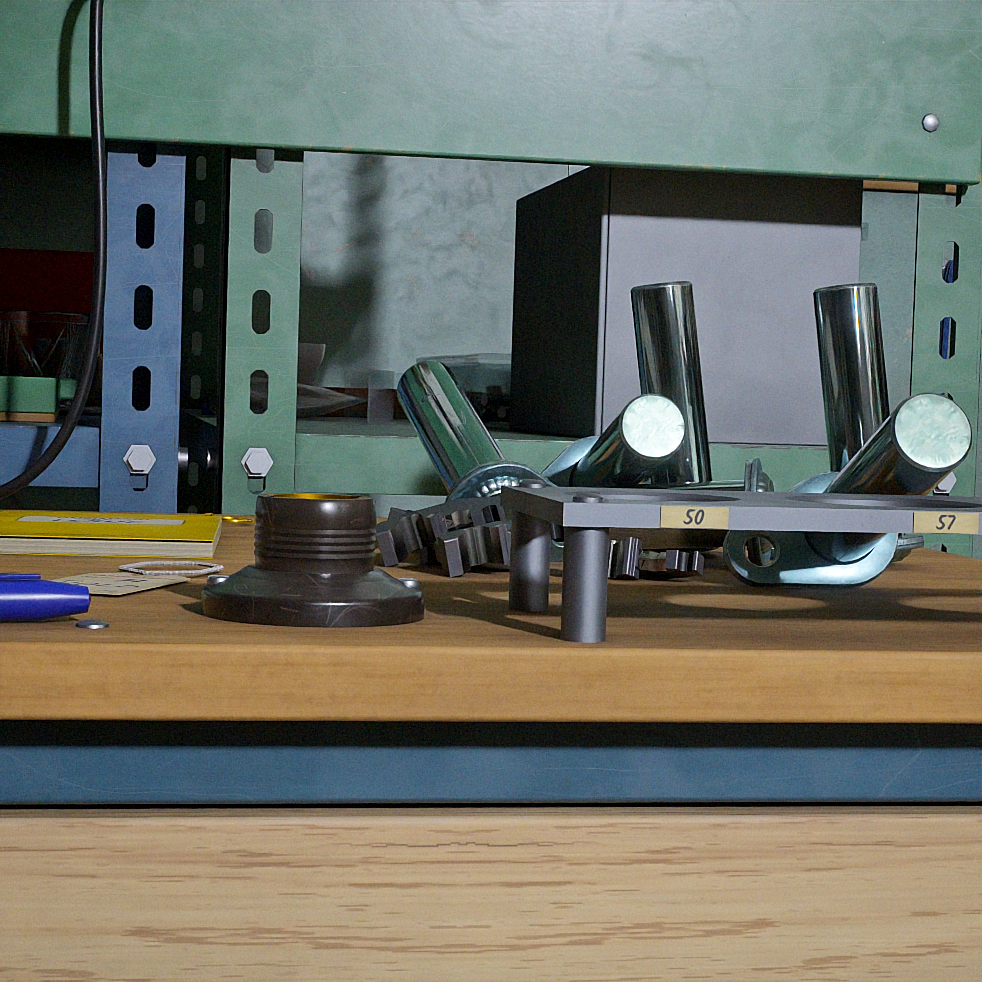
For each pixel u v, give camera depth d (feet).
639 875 1.804
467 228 9.506
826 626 1.961
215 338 6.331
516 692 1.723
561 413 3.982
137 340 3.405
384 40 3.397
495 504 2.462
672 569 2.361
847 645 1.812
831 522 1.798
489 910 1.782
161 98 3.340
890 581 2.485
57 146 9.086
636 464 2.563
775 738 1.842
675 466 2.775
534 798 1.807
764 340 3.748
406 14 3.401
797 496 2.016
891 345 9.886
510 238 9.543
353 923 1.762
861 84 3.541
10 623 1.777
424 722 1.786
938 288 3.640
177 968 1.738
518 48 3.436
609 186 3.688
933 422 2.066
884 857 1.842
